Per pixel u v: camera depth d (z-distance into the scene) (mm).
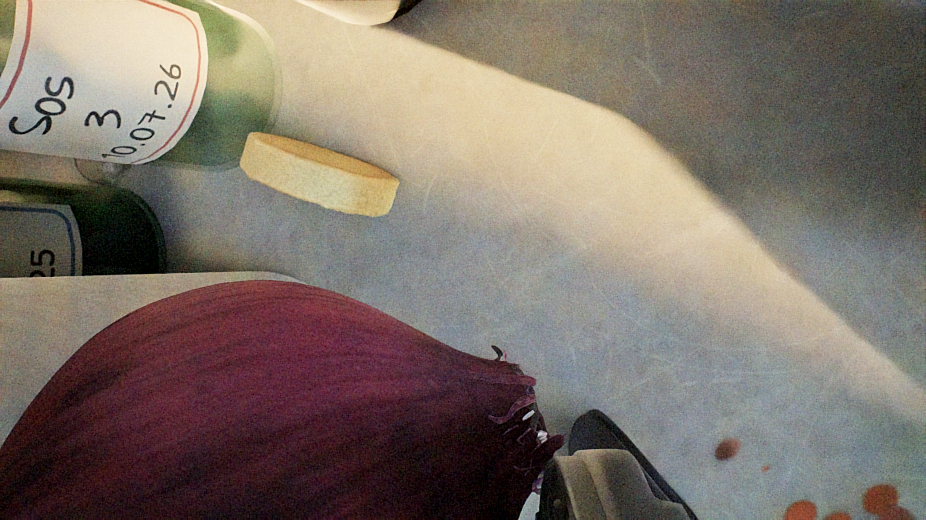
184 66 274
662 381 253
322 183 258
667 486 247
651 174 258
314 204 315
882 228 229
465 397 114
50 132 247
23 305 206
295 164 258
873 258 230
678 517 91
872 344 228
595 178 266
